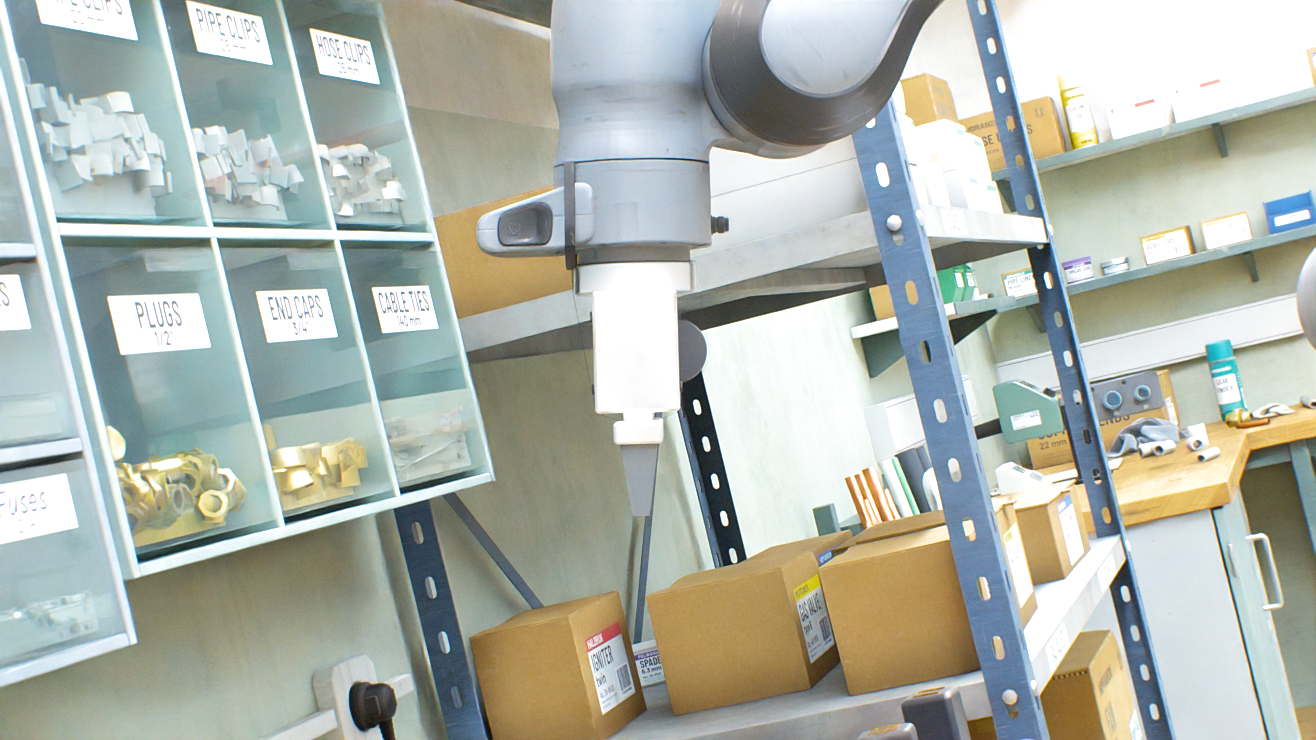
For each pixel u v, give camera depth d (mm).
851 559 1856
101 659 1468
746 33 1085
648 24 1159
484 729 2033
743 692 1970
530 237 1169
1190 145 5360
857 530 3326
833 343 3816
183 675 1561
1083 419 2648
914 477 3717
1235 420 4922
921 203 1821
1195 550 3774
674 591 1984
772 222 1849
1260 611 4074
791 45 1078
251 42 1566
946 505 1758
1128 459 4822
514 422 2287
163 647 1544
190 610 1590
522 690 1943
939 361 1753
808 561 2056
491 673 1950
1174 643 3794
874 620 1842
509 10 2498
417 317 1734
